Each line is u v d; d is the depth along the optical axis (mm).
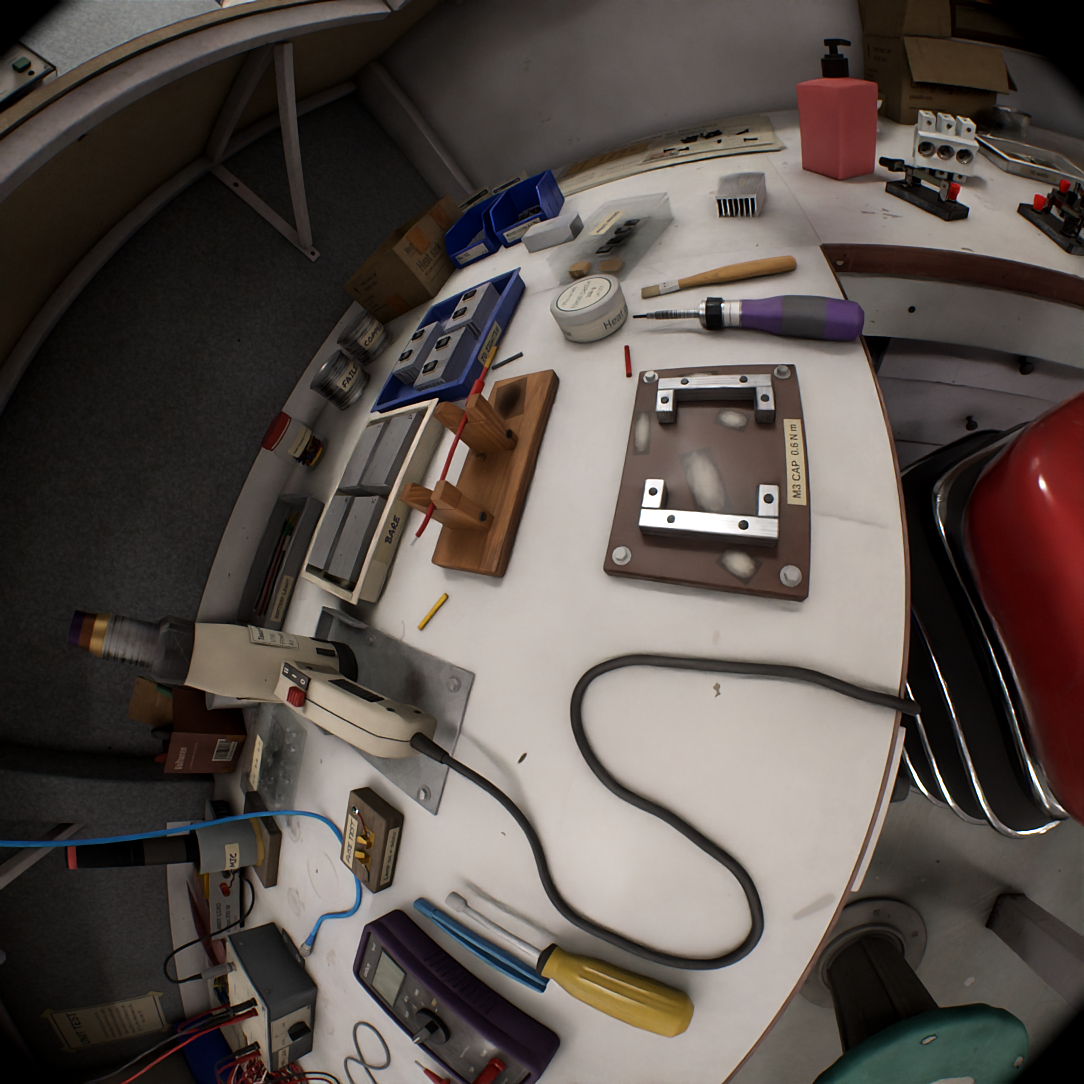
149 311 317
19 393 173
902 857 388
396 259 485
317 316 593
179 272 334
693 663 166
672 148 395
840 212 195
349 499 353
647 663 179
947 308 174
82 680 290
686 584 182
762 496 157
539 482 268
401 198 666
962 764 186
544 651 218
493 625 244
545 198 426
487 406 235
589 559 224
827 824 106
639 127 492
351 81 378
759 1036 61
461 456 329
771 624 156
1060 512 67
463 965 153
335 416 583
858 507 147
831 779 114
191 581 469
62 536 269
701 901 119
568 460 261
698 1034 76
